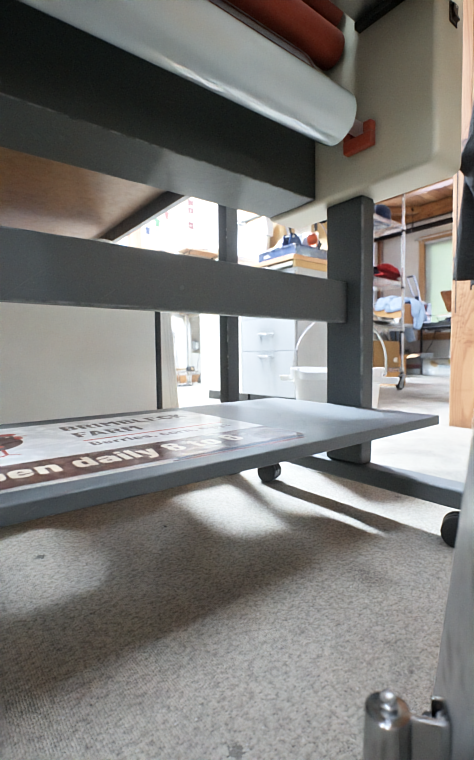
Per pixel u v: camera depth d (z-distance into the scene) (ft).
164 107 1.995
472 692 0.561
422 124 2.108
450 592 0.710
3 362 2.974
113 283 1.676
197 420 2.086
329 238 2.732
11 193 4.233
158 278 1.800
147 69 1.931
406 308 18.452
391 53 2.221
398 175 2.256
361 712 1.170
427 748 0.681
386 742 0.670
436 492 2.217
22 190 4.162
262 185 2.456
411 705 1.190
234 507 2.813
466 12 5.355
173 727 1.130
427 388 12.337
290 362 7.671
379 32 2.271
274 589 1.809
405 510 2.706
